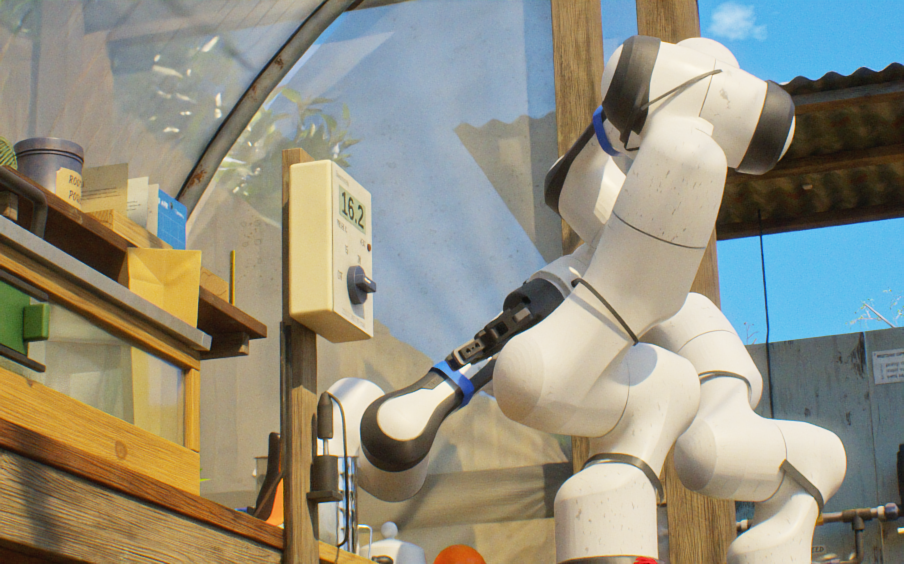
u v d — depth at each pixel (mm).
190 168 3362
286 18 3348
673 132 2121
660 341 2793
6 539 1393
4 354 1565
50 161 2359
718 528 3025
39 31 2846
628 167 5121
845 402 5066
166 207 2777
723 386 2665
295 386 1931
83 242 2365
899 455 4887
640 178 2117
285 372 1925
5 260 1598
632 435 2159
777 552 2546
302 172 1960
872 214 5307
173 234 2788
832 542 4960
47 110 2940
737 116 2161
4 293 1580
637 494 2118
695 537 3030
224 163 5735
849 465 5011
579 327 2128
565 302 2166
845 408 5061
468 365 2704
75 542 1490
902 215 5310
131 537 1582
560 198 2564
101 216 2475
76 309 1717
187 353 1916
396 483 2664
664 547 5079
